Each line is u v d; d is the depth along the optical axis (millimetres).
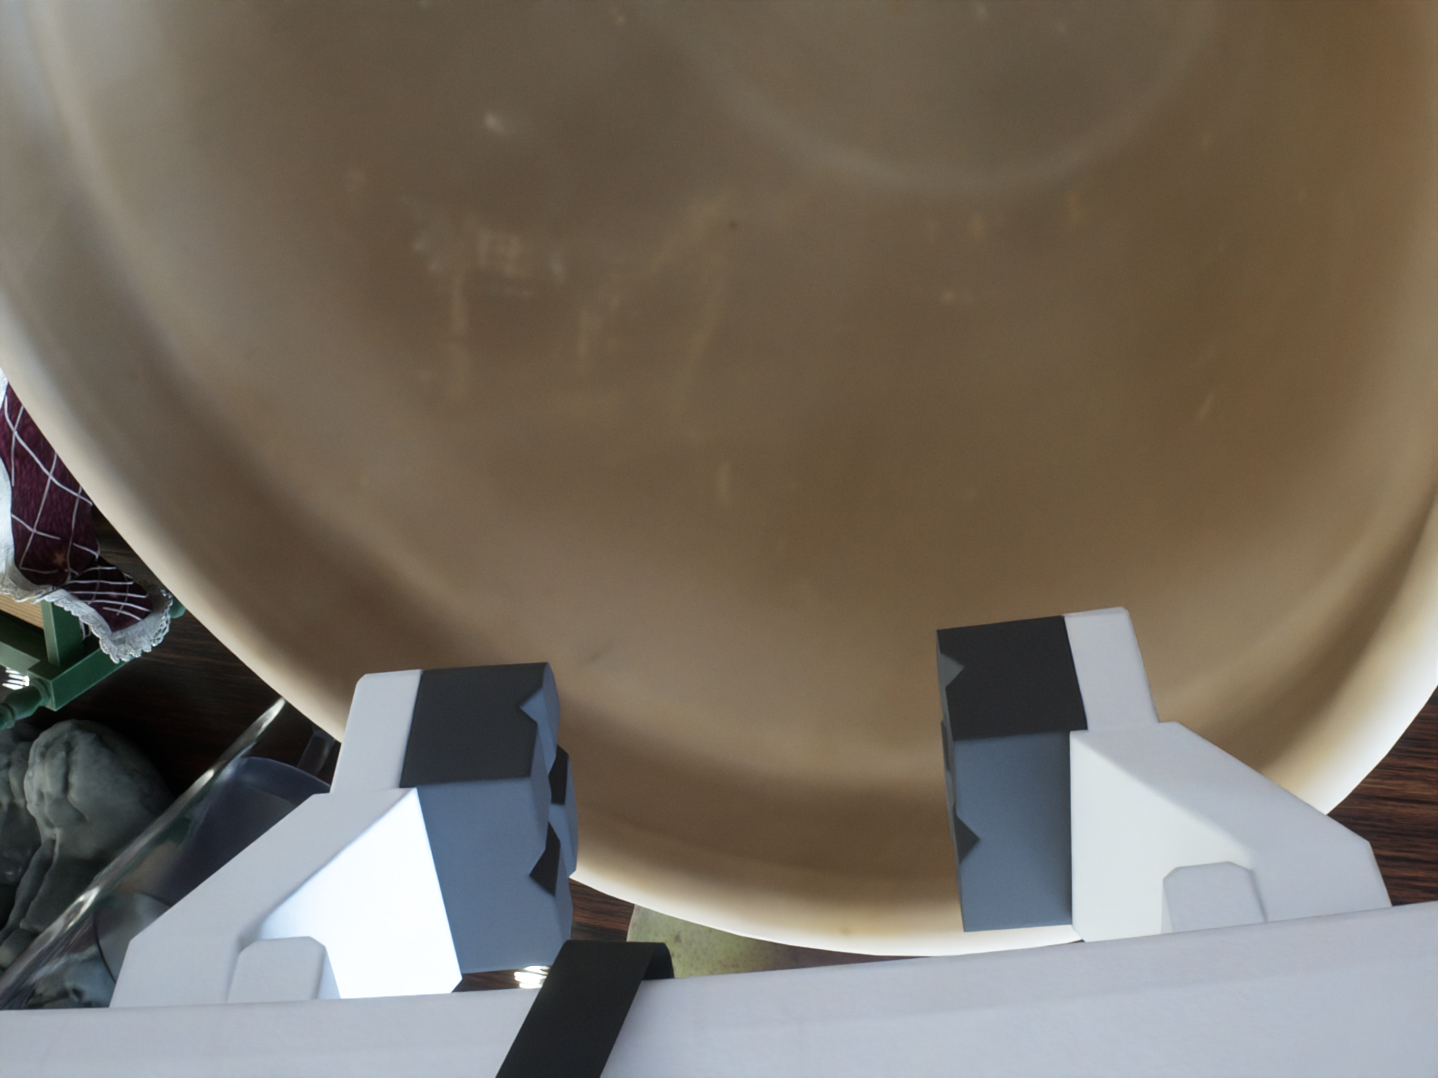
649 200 417
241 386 403
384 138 408
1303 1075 106
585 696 397
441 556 405
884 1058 111
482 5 406
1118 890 149
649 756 388
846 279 408
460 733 156
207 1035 117
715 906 361
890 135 402
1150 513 350
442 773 152
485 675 162
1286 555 312
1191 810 138
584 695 397
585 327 416
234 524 398
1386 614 259
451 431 411
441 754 154
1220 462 339
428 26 404
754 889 358
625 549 404
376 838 147
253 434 405
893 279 404
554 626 400
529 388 413
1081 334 377
